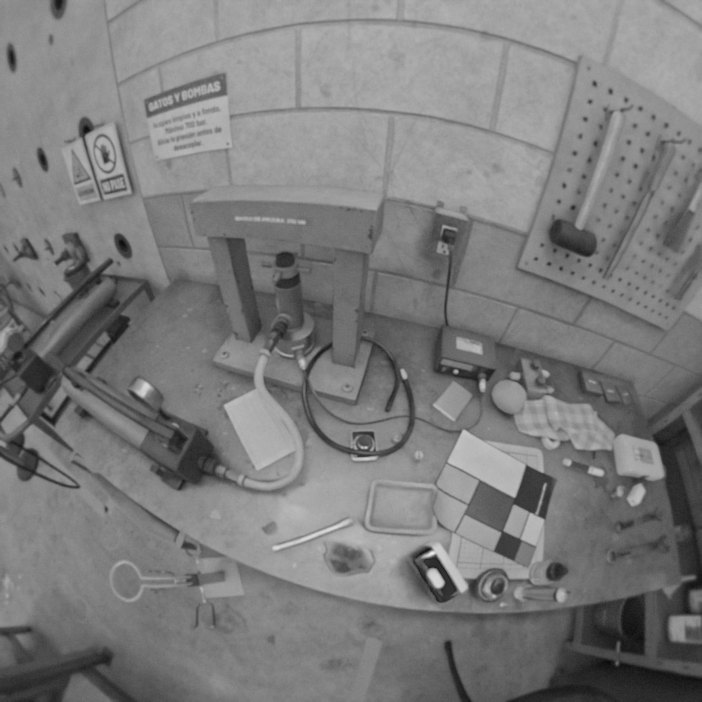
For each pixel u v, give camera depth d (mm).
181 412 572
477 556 380
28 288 1675
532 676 497
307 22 290
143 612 693
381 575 372
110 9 212
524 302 634
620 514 375
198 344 714
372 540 418
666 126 190
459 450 535
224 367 655
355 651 708
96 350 1767
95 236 873
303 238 421
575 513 406
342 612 842
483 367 619
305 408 581
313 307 823
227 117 472
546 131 333
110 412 443
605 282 480
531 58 242
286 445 540
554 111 297
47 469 1048
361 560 391
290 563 383
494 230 533
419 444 550
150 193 671
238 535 409
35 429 1206
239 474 444
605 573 293
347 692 564
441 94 358
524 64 256
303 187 427
